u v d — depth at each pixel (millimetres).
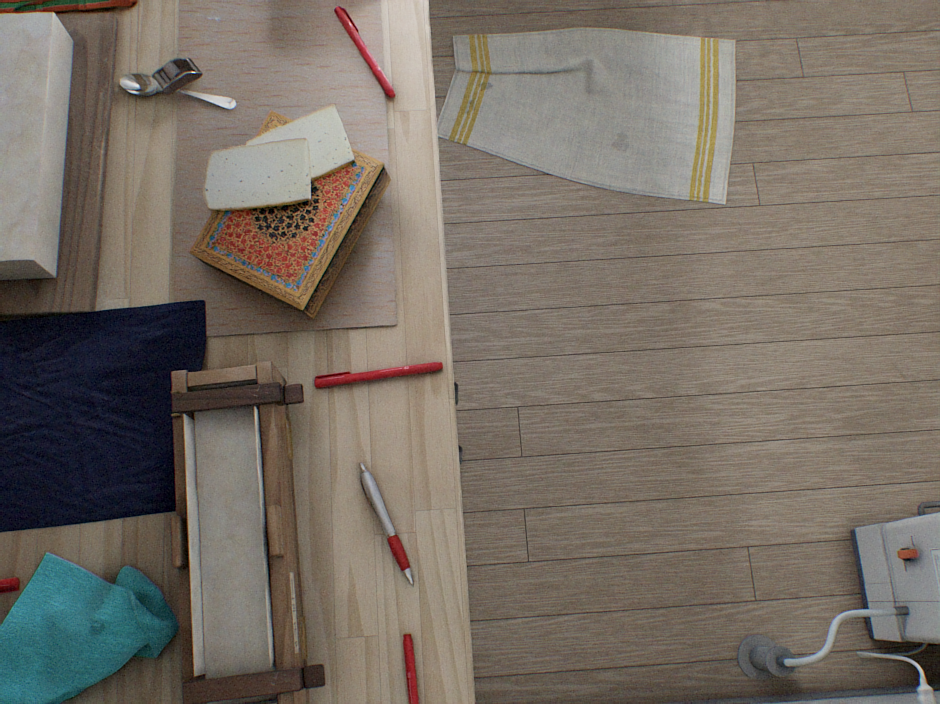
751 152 1994
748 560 1758
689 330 1882
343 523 920
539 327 1880
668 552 1760
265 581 808
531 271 1913
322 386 952
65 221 988
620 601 1735
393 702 875
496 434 1819
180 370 876
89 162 1007
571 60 2021
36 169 945
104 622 845
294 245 934
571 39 2063
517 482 1794
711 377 1856
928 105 2030
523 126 2003
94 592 880
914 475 1806
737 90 2035
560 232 1938
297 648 839
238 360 965
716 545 1765
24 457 933
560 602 1733
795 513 1783
